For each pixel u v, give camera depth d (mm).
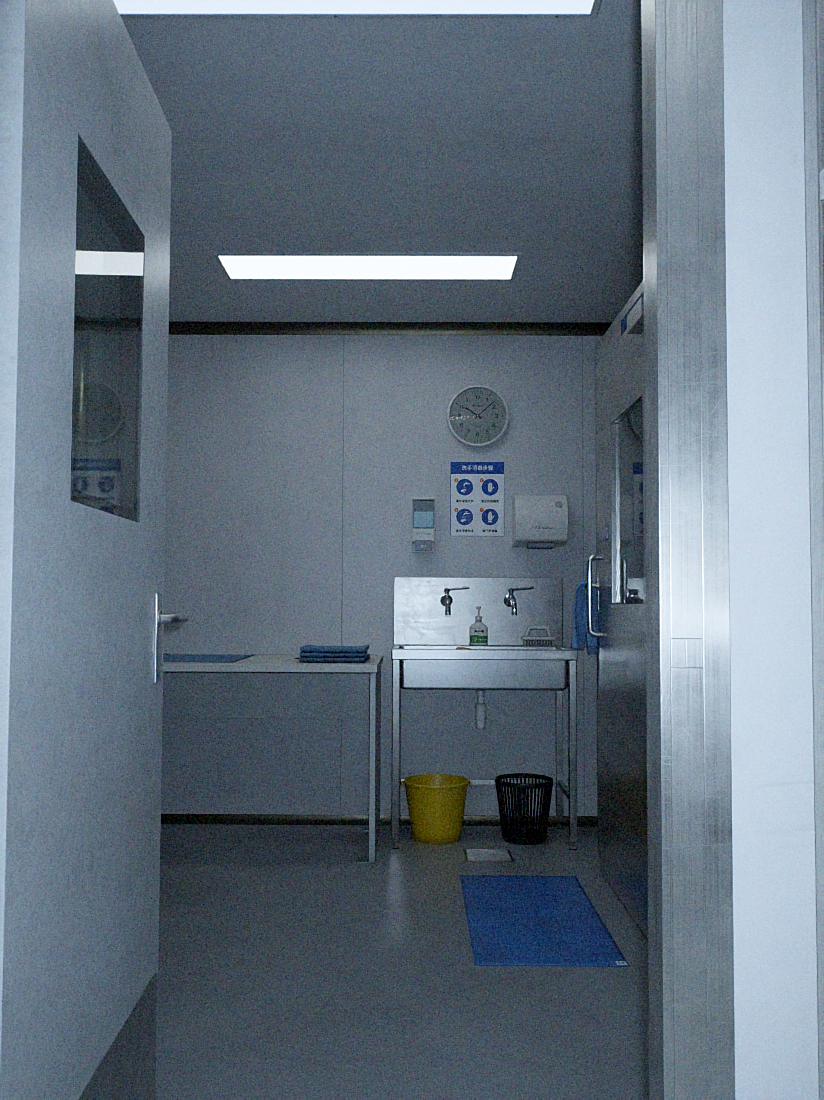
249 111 2600
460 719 4513
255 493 4569
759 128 1066
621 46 2288
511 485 4563
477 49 2303
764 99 1067
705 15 1066
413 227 3402
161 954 2819
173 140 2766
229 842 4127
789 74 1069
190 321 4560
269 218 3327
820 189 972
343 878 3599
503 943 2914
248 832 4307
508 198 3154
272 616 4541
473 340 4597
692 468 1043
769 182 1063
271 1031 2318
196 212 3278
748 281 1058
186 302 4269
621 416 3384
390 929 3042
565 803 4491
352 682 4460
